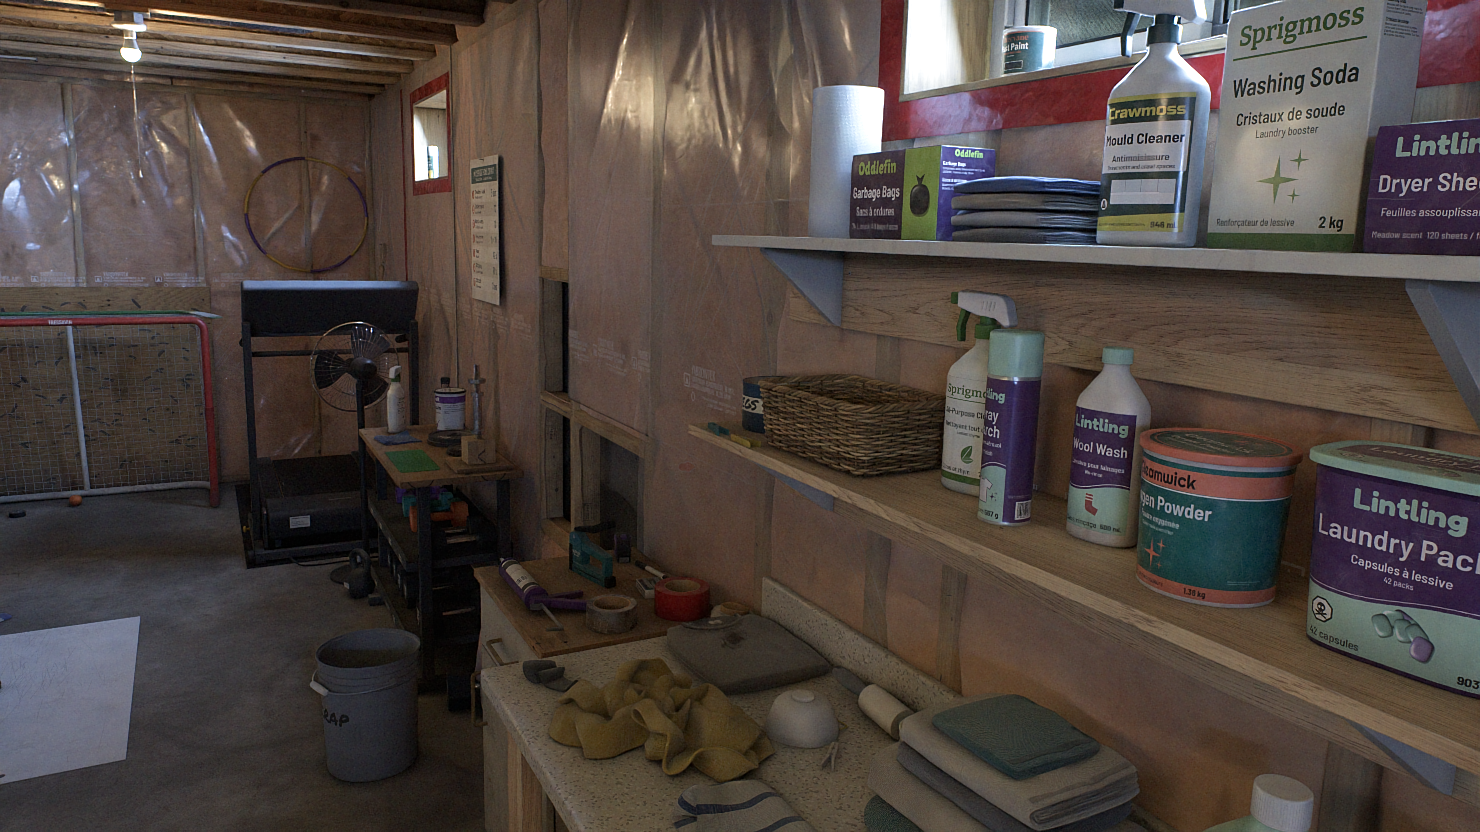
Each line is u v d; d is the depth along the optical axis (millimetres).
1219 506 936
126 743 3138
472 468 3528
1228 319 1097
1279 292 1043
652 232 2529
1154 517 985
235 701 3438
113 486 6009
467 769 3047
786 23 1939
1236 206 998
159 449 6094
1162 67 1040
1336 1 893
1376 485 812
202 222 6040
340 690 2902
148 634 3972
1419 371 927
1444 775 909
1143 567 1008
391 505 4201
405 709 2999
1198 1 1023
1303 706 1046
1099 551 1119
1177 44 1054
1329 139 905
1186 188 1036
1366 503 820
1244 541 938
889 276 1632
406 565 3481
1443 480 767
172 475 6151
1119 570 1056
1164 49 1045
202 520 5499
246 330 4696
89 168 5714
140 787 2903
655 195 2515
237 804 2832
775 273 2018
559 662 1841
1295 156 937
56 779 2932
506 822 2384
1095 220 1189
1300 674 810
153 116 5821
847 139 1524
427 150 5056
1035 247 1086
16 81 5506
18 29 4338
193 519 5513
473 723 2480
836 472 1461
